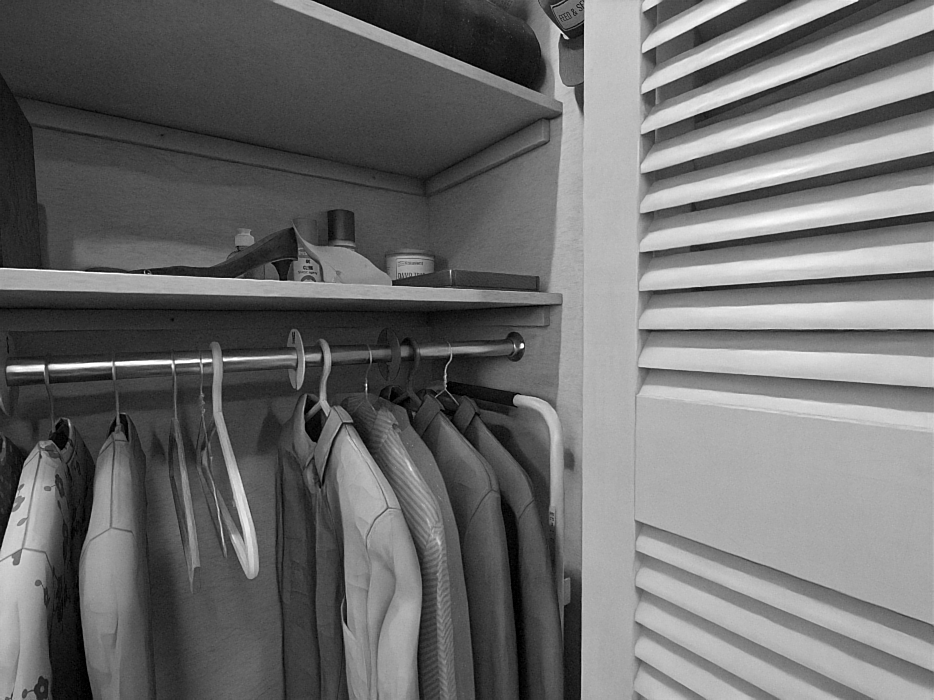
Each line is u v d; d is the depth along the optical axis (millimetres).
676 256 370
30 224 525
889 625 269
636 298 375
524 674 638
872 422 265
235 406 914
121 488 431
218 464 900
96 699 358
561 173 789
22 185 499
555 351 819
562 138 783
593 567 421
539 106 753
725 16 395
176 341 850
